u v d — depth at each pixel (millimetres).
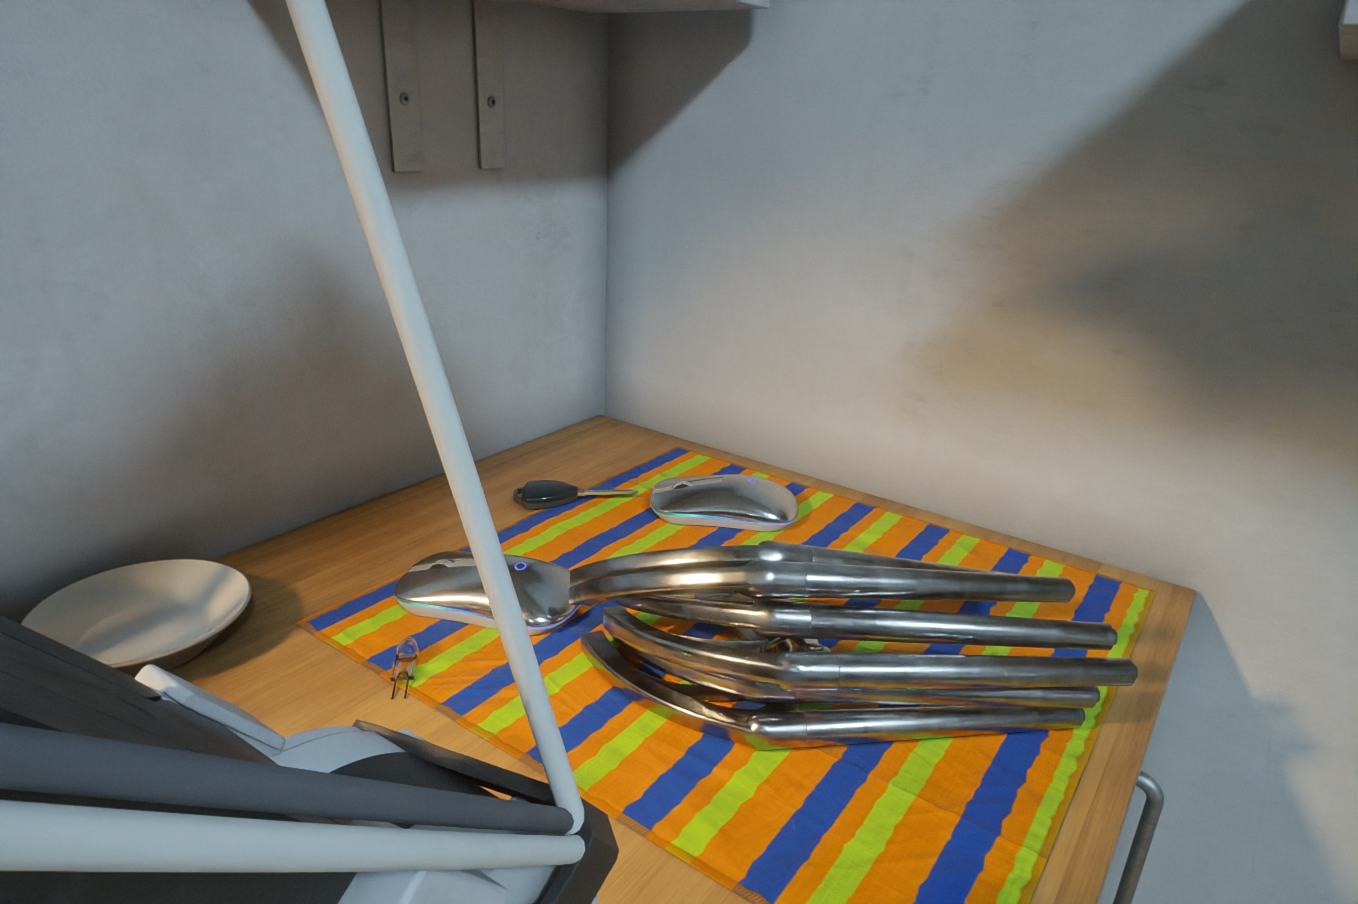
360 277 604
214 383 539
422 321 125
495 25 640
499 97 659
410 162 610
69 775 64
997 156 587
